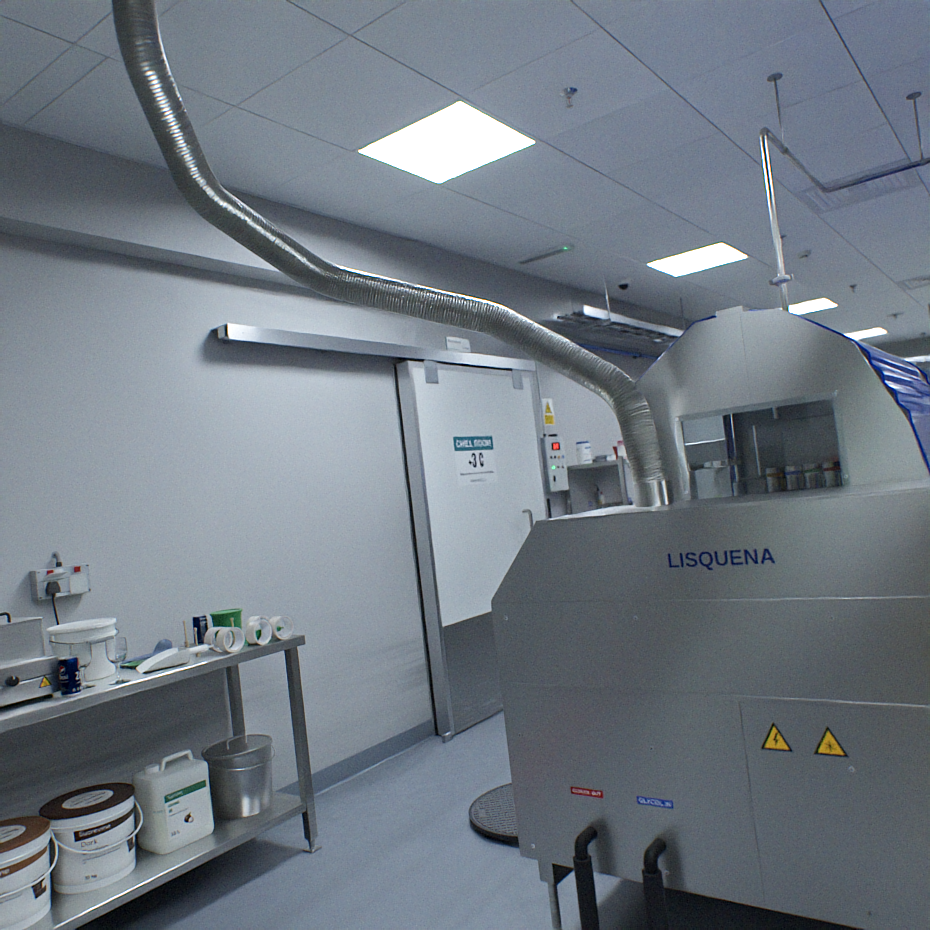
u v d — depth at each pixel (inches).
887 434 84.98
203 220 138.95
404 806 140.89
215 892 116.42
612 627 84.03
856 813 70.62
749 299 296.97
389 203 160.70
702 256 228.54
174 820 113.82
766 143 115.81
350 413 170.89
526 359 230.84
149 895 117.92
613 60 115.65
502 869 113.21
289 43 102.22
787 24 111.48
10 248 118.03
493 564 197.98
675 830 80.81
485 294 206.89
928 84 135.33
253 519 147.53
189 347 140.71
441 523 183.49
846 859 71.27
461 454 192.55
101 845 104.45
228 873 122.22
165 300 137.92
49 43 96.50
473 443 196.99
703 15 106.85
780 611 73.75
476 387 200.72
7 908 94.31
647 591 81.50
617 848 84.79
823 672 71.75
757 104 135.40
